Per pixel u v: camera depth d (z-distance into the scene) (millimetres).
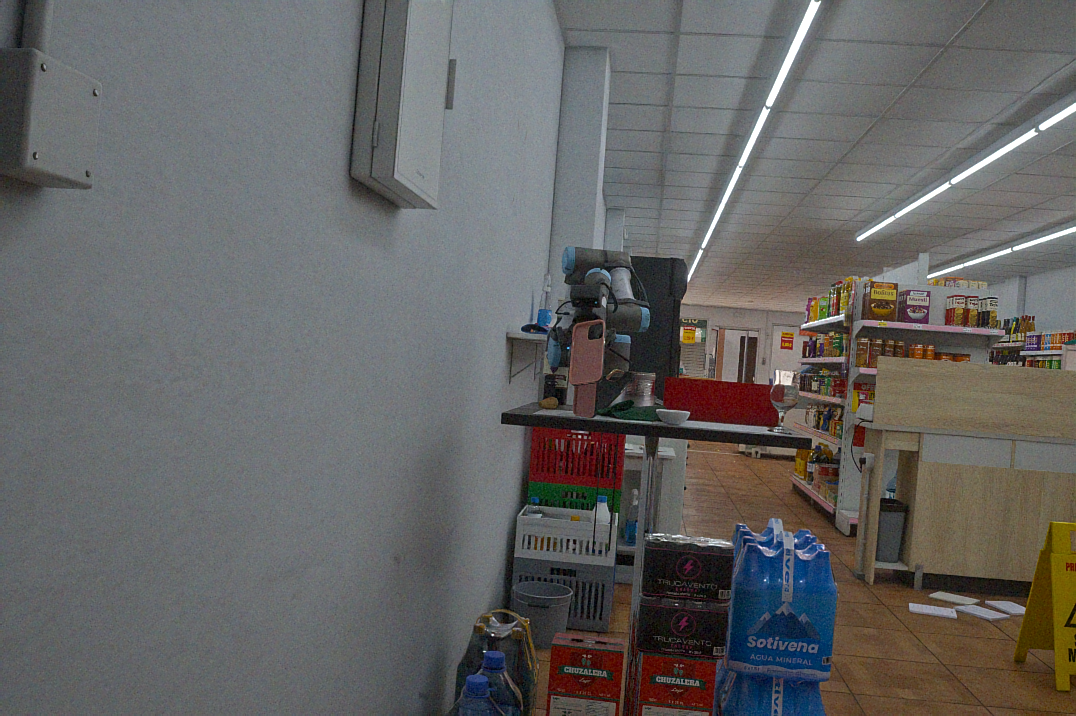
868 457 4961
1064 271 10538
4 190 693
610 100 5313
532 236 3778
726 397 2310
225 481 1121
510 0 2841
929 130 5364
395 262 1798
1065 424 4719
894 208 7804
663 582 2152
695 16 3920
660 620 2152
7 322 709
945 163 6127
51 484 779
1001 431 4758
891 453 6524
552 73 4027
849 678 3279
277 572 1309
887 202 7649
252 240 1146
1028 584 4751
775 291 16838
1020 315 11646
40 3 689
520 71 3144
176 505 1002
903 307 6322
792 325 22008
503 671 2214
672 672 2146
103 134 816
